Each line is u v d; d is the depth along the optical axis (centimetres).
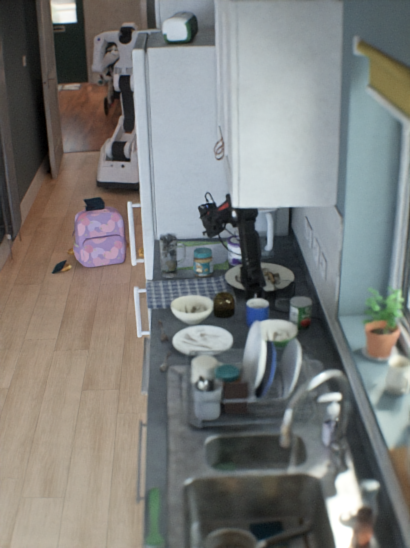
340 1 219.0
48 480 334.8
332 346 261.4
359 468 207.2
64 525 308.5
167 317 288.1
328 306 270.8
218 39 302.5
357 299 255.1
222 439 223.0
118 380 408.1
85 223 521.5
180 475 206.7
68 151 800.6
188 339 270.9
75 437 363.6
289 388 233.0
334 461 201.7
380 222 241.3
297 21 222.0
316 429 223.8
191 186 343.7
